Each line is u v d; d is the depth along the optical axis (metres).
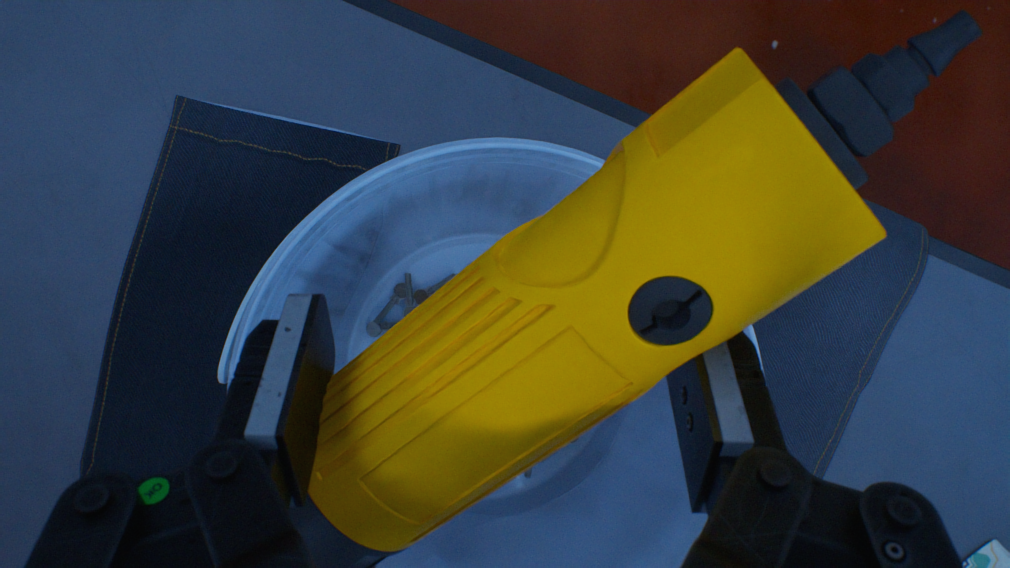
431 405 0.143
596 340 0.131
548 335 0.133
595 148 0.467
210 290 0.447
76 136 0.448
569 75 1.382
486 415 0.141
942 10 1.429
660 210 0.124
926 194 1.417
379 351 0.155
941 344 0.477
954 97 1.426
